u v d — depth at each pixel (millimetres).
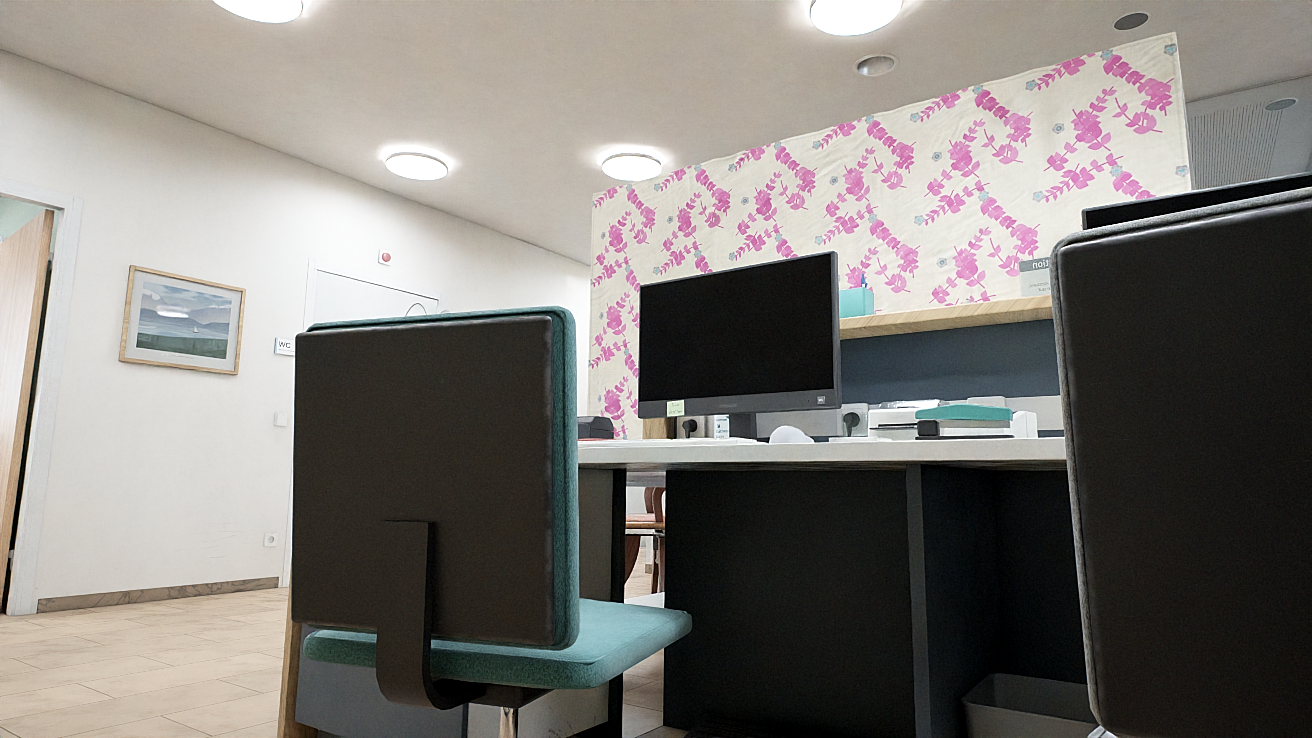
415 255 5915
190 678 2623
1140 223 641
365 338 1036
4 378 4205
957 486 1495
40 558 3865
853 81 4111
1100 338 631
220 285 4673
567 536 952
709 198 2679
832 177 2412
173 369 4439
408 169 5194
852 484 1952
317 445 1053
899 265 2251
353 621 1016
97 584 4055
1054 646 1653
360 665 1070
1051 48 3781
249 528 4725
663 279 2768
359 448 1029
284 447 4946
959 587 1450
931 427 1189
